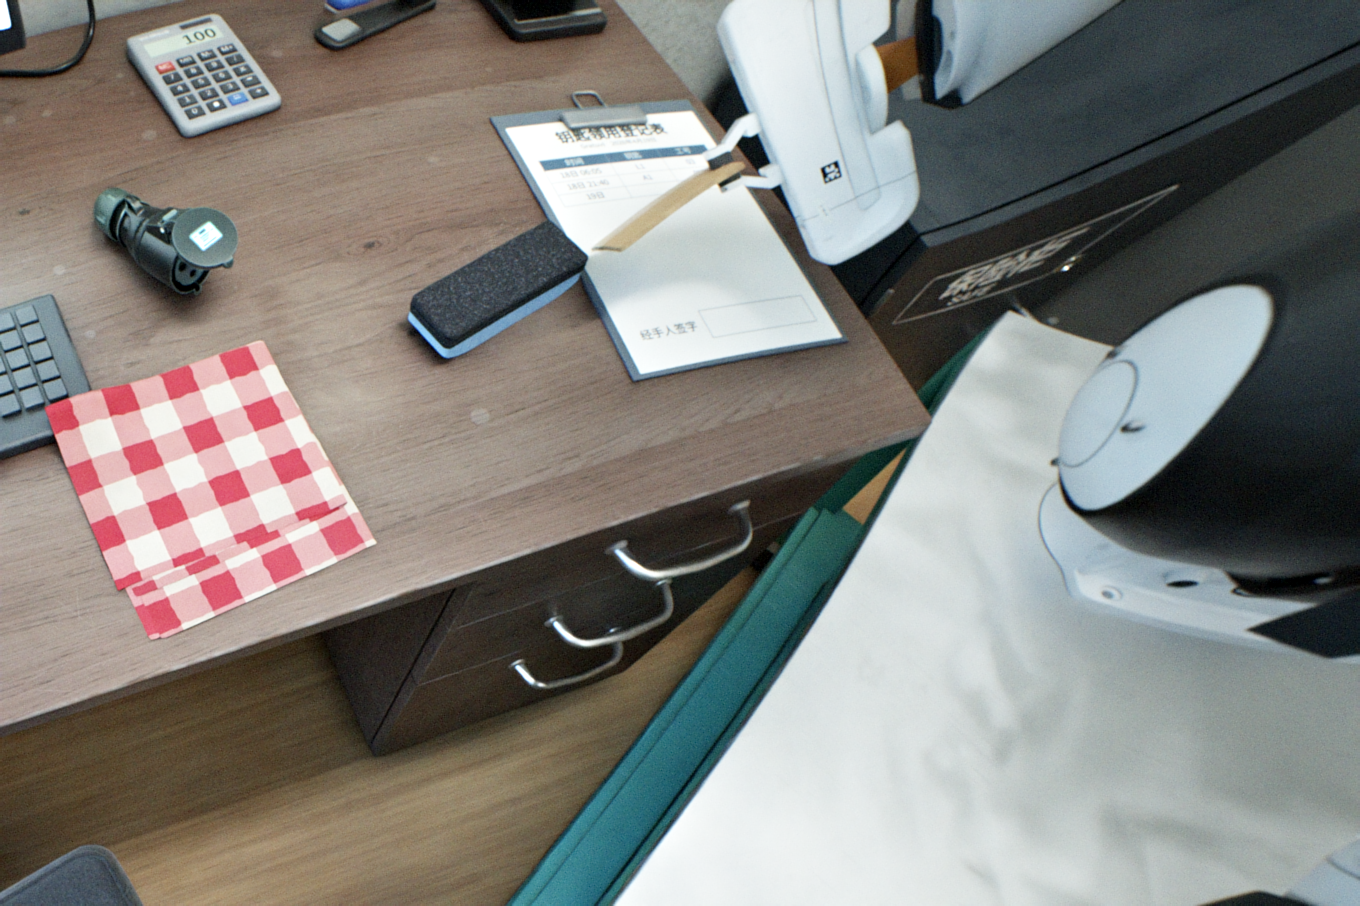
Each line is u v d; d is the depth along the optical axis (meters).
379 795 1.372
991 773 0.755
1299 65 1.047
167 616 0.675
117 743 1.401
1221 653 0.790
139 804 1.371
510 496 0.707
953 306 1.187
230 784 1.379
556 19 0.871
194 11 0.893
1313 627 0.294
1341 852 0.312
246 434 0.721
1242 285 0.298
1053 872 0.727
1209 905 0.325
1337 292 0.280
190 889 1.330
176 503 0.702
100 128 0.834
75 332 0.759
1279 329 0.282
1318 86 1.051
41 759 1.394
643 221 0.667
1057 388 0.886
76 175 0.815
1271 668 0.785
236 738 1.402
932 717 0.773
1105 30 1.089
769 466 0.714
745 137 1.218
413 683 1.047
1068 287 1.367
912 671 0.787
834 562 1.248
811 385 0.740
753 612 1.225
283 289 0.771
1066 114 1.060
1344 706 0.774
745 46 0.587
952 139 1.061
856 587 0.813
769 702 0.779
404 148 0.823
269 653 1.446
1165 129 1.040
